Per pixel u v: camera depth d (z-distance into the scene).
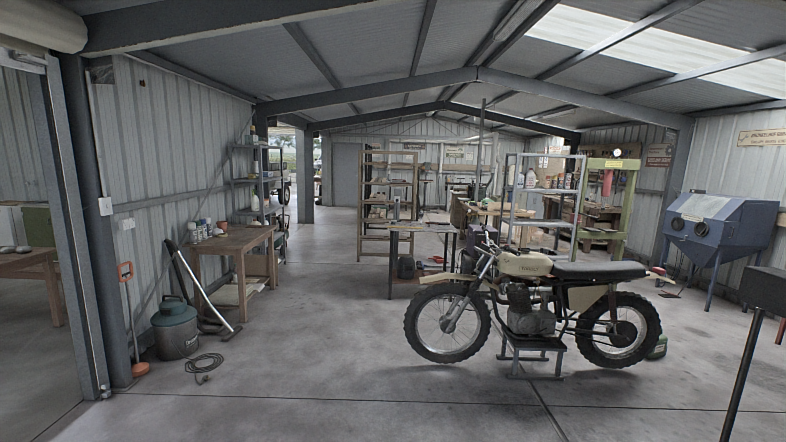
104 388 2.264
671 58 3.430
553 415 2.271
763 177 3.974
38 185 5.122
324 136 10.232
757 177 4.039
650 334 2.669
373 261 5.468
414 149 10.846
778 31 2.608
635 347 2.719
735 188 4.312
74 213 2.037
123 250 2.588
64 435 1.992
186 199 3.404
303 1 1.882
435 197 11.173
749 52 2.991
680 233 4.291
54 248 3.089
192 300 3.446
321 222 8.475
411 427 2.132
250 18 1.901
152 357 2.765
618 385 2.599
